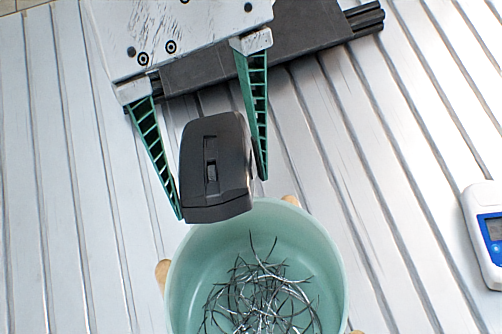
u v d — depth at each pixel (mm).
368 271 727
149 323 697
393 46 898
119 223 783
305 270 601
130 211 777
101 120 874
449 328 673
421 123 829
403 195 765
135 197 787
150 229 761
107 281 727
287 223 584
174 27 404
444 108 832
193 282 594
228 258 612
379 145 807
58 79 906
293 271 602
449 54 883
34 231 770
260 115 475
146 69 420
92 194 794
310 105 849
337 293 561
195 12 407
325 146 811
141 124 444
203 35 414
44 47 941
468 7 930
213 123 508
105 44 390
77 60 922
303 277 598
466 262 713
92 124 855
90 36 947
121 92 408
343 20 880
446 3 938
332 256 546
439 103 837
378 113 850
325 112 841
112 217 775
